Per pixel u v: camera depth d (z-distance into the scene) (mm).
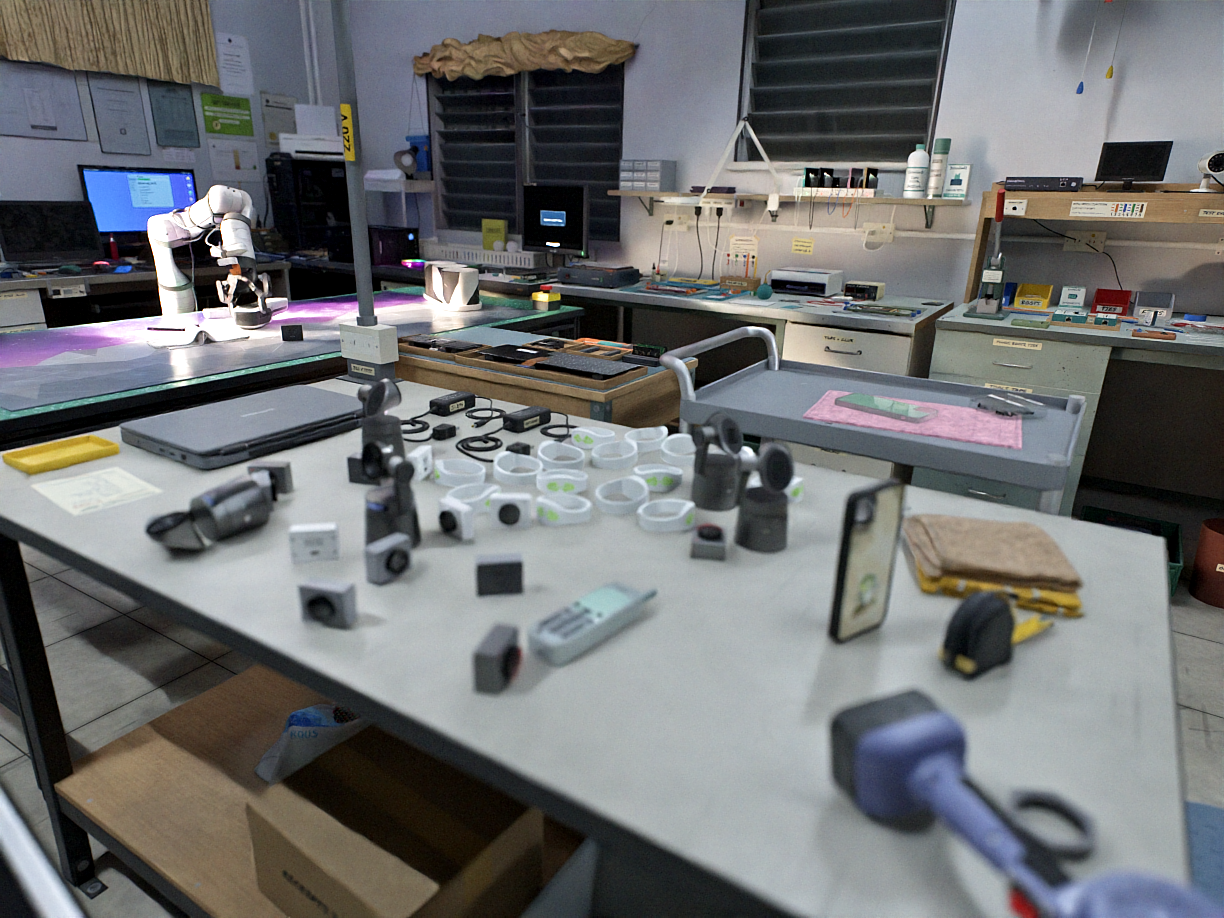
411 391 1616
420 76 4080
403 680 688
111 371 1660
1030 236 2849
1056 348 2330
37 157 3522
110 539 938
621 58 3465
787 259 3357
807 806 561
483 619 786
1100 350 2274
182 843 1189
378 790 1087
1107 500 2958
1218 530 2449
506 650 675
